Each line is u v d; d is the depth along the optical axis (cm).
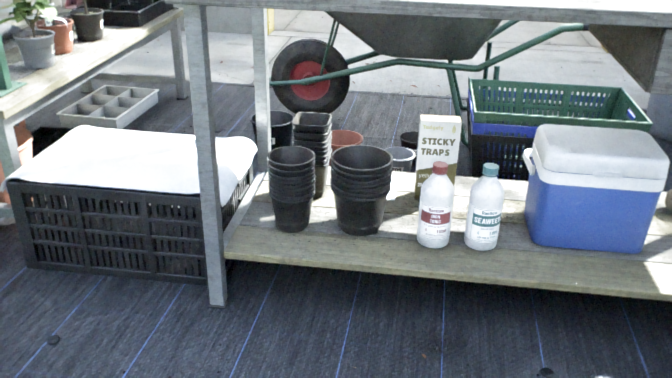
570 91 253.6
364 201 169.1
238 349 160.4
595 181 162.0
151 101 316.0
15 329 165.9
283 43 433.2
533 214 173.7
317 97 303.0
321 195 195.5
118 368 153.8
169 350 159.8
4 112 180.6
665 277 161.3
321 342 163.4
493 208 164.3
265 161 216.1
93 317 170.7
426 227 168.7
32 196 179.4
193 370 153.6
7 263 192.6
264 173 216.4
